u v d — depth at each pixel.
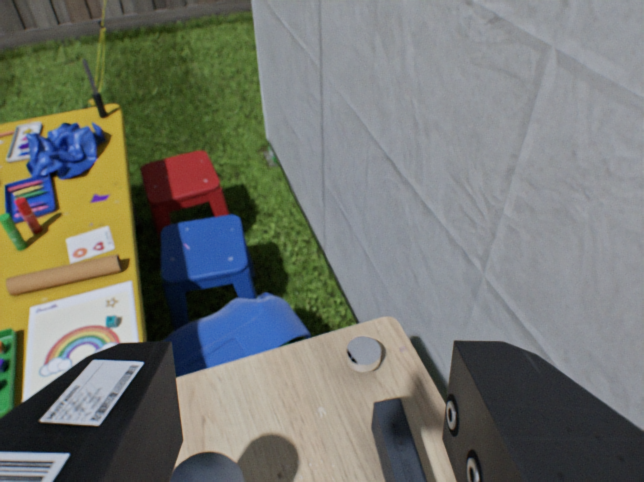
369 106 0.955
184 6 3.360
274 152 2.081
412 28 0.720
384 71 0.850
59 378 0.086
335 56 1.070
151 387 0.085
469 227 0.707
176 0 3.318
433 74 0.696
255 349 1.163
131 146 2.367
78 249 1.139
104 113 1.564
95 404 0.079
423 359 1.007
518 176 0.573
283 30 1.434
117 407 0.079
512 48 0.528
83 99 2.704
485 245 0.678
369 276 1.224
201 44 3.239
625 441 0.072
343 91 1.077
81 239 1.164
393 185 0.935
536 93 0.510
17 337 0.959
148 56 3.124
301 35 1.274
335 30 1.030
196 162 1.733
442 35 0.650
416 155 0.811
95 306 1.017
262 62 1.844
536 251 0.576
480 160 0.639
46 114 2.578
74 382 0.085
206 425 0.577
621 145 0.426
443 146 0.720
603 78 0.426
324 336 0.664
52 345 0.949
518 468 0.067
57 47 3.222
